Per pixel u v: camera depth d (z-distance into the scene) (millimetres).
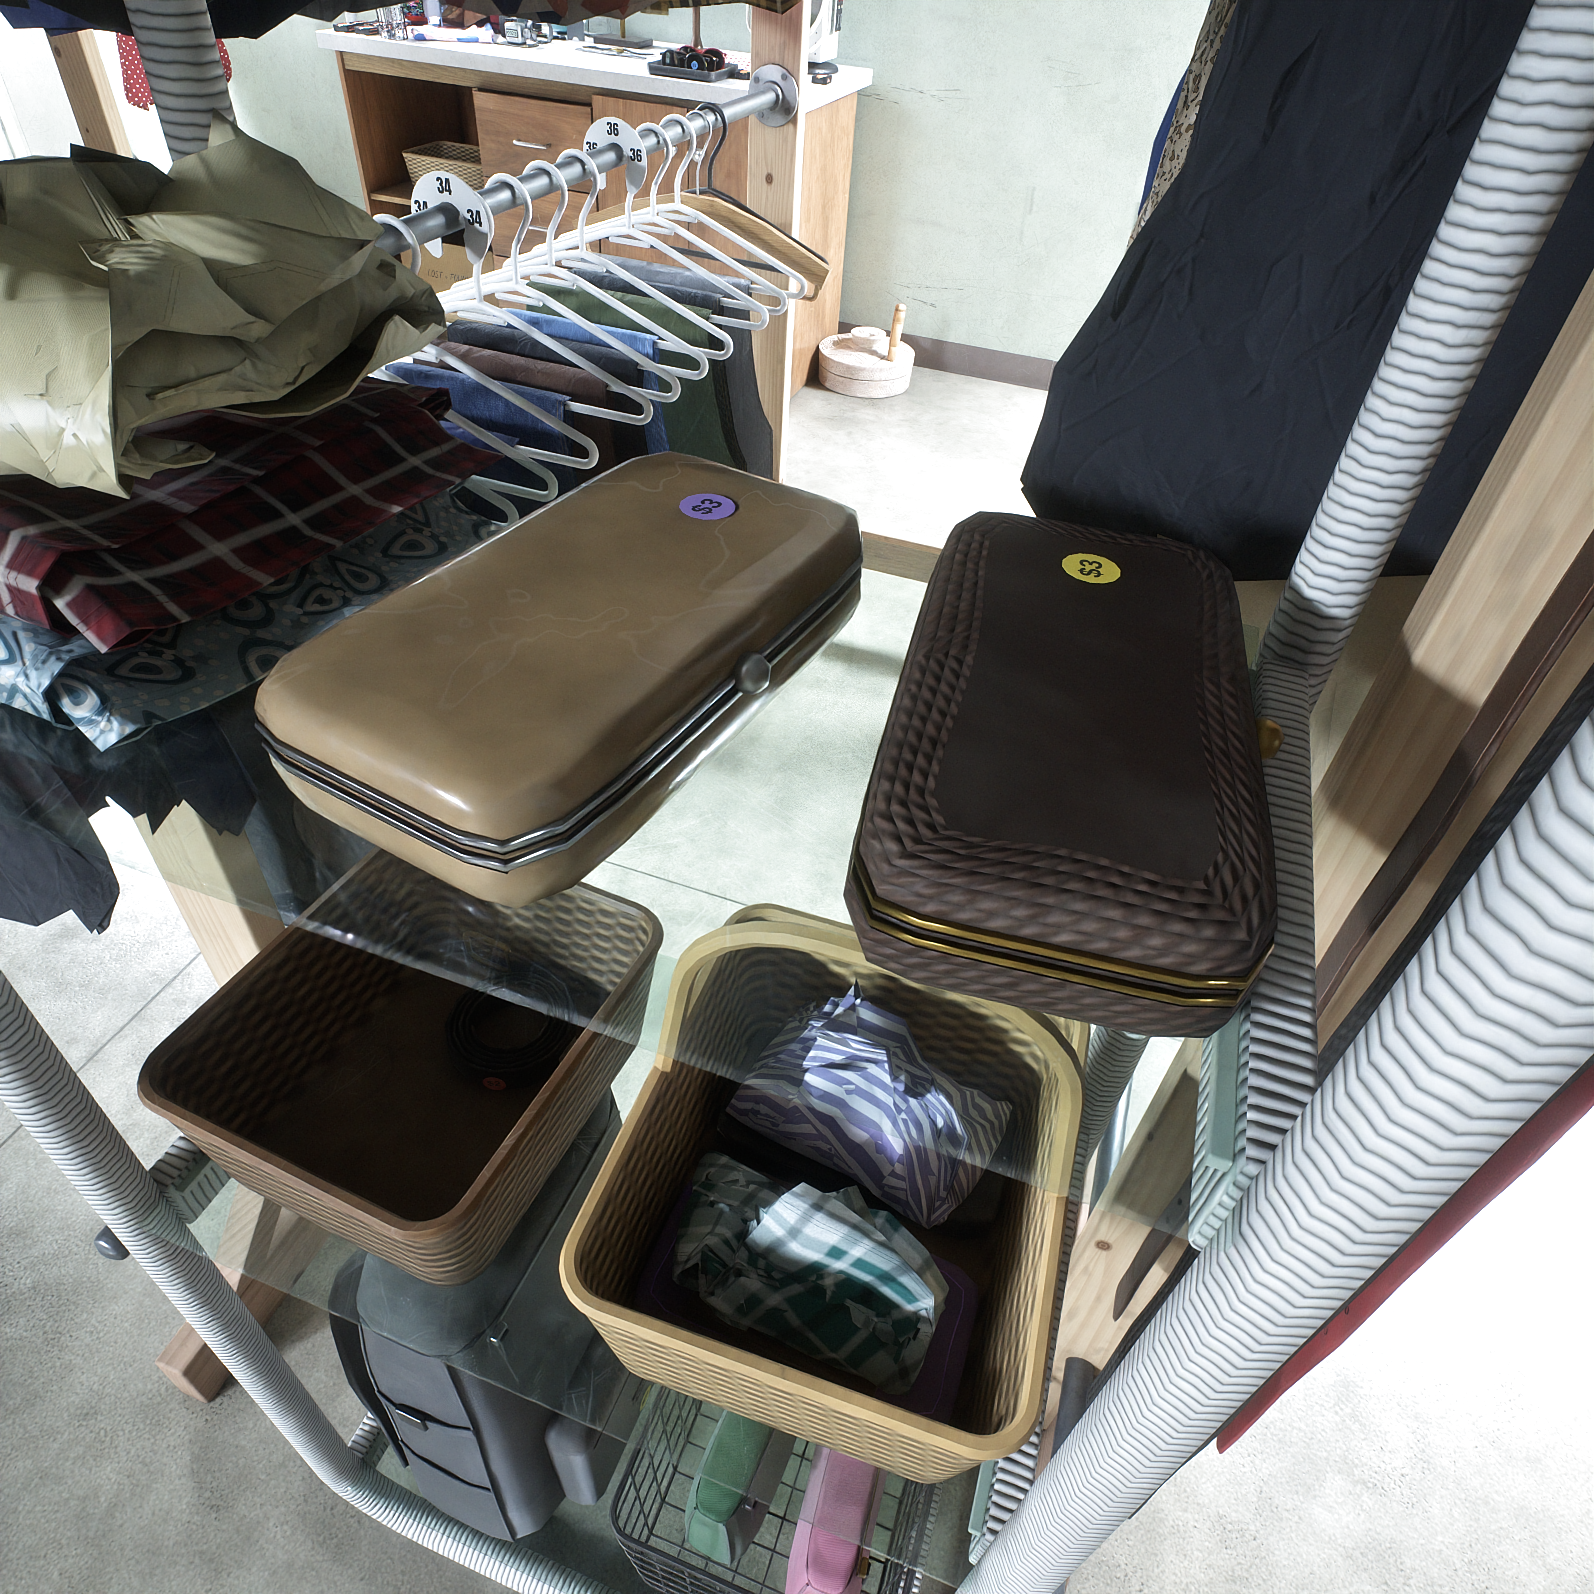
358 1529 1062
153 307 335
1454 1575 1093
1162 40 2878
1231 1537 1106
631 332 1348
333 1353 1183
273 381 388
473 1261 601
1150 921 282
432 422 495
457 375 1204
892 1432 492
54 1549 1035
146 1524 1054
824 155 3042
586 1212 537
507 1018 762
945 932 295
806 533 427
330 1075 718
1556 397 378
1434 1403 1218
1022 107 3083
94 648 384
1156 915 283
